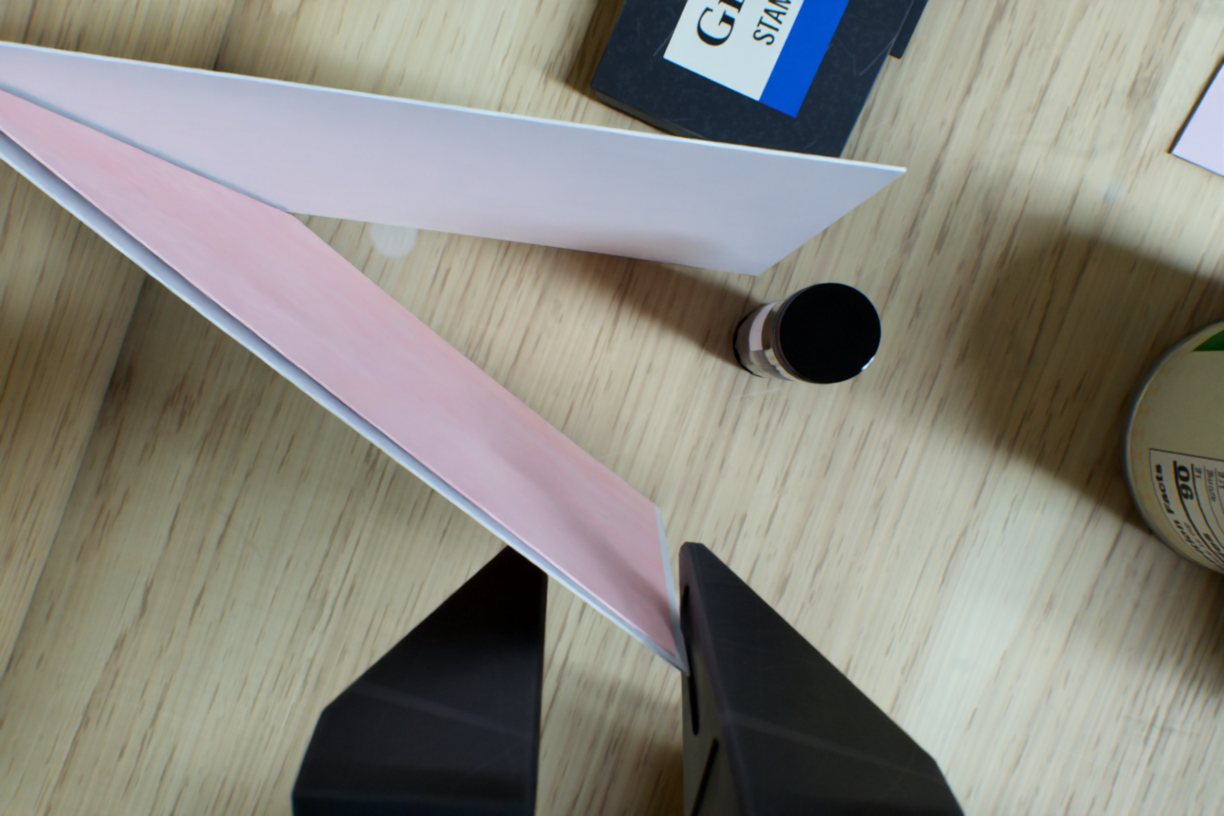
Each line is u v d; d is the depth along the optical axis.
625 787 0.279
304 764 0.101
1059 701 0.273
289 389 0.277
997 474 0.270
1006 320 0.268
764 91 0.252
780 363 0.192
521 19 0.269
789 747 0.112
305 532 0.279
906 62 0.265
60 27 0.208
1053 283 0.267
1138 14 0.263
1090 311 0.267
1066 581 0.271
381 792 0.099
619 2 0.268
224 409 0.278
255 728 0.282
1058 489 0.270
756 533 0.274
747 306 0.270
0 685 0.284
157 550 0.280
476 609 0.131
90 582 0.282
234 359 0.277
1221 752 0.272
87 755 0.284
